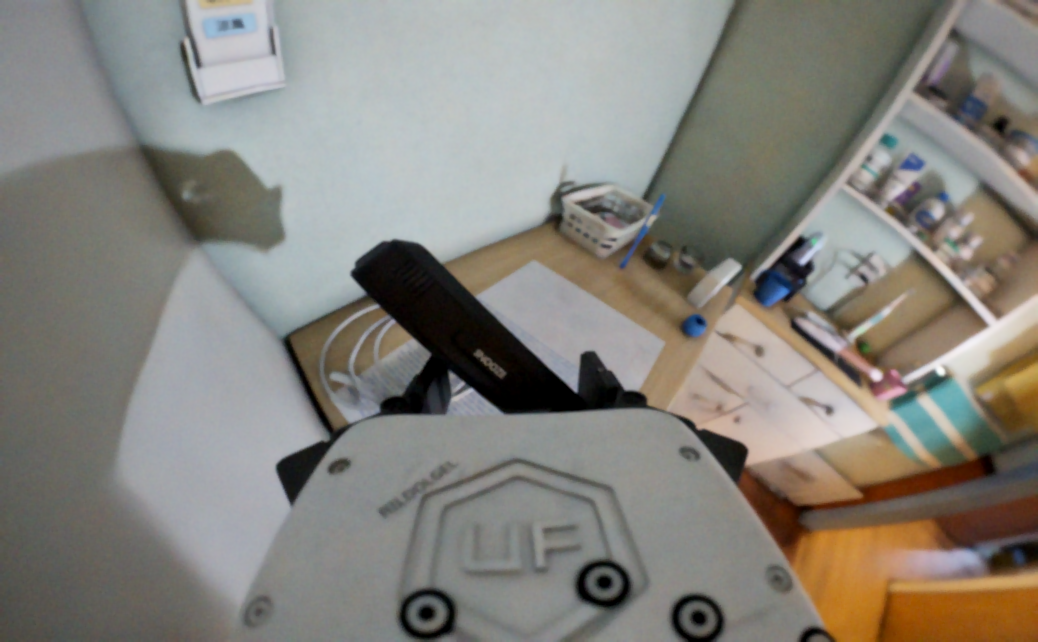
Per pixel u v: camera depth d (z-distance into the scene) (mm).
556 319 446
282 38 115
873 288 568
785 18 371
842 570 684
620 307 497
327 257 304
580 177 607
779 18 381
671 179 901
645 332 466
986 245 263
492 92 302
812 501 901
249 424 123
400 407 93
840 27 296
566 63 333
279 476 56
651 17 338
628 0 284
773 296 603
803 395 619
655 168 895
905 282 483
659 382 400
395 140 267
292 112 167
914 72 194
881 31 233
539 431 65
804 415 635
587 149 544
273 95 145
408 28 177
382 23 158
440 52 218
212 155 137
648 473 51
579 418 71
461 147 339
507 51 264
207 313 140
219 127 128
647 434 64
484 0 192
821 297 711
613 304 498
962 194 278
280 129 170
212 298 158
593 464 54
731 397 815
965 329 313
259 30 91
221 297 177
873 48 274
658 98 570
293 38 121
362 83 193
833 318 702
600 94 435
